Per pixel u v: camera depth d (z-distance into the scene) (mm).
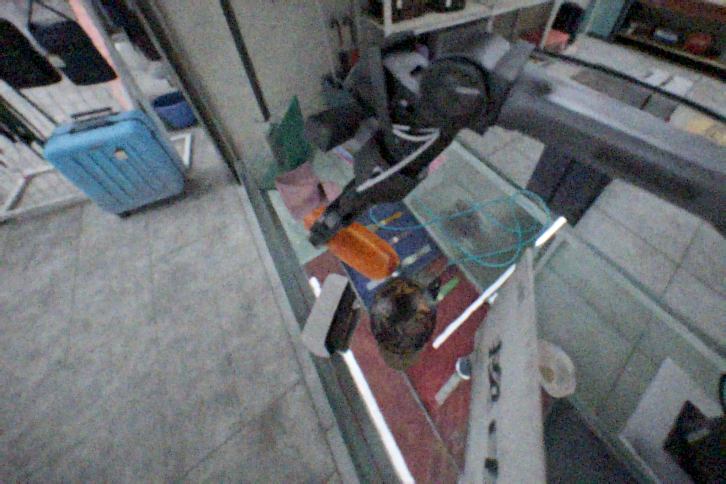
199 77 1423
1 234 1495
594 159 191
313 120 259
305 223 377
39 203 1642
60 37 1245
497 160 2118
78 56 1294
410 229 591
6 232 1504
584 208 1342
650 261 1582
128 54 2680
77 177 1352
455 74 196
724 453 316
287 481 933
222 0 1562
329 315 389
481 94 194
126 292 1323
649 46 4016
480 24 2786
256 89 1936
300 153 667
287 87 1898
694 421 369
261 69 1732
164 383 1095
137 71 2773
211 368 1136
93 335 1195
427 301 375
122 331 1210
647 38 3756
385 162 273
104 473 924
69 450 957
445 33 2074
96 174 1387
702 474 341
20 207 1617
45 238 1492
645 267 1554
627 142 177
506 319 294
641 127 185
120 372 1112
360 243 337
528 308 236
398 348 337
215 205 1697
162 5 1199
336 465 964
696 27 3611
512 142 2282
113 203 1501
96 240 1500
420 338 344
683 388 413
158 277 1379
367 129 301
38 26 1208
